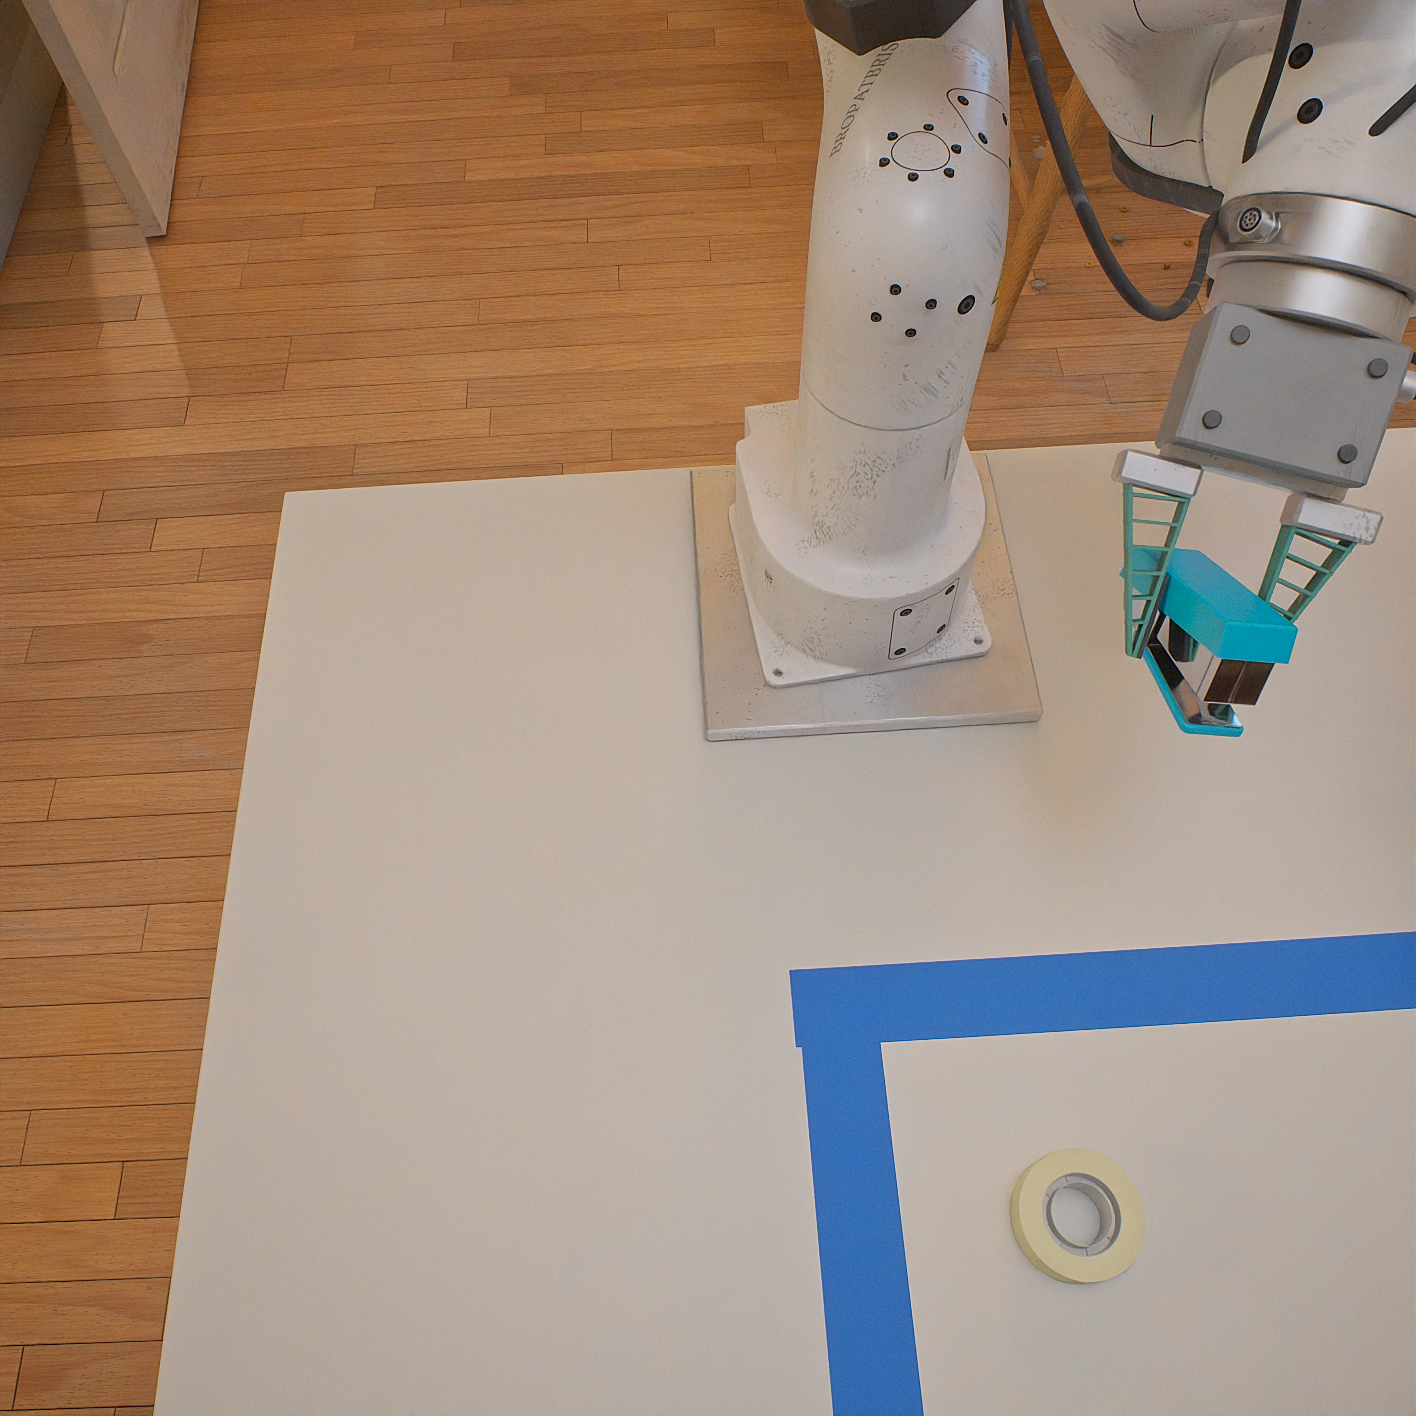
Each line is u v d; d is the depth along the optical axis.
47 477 1.680
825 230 0.457
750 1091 0.561
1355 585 0.691
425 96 2.084
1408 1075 0.556
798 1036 0.573
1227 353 0.399
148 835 1.405
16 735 1.476
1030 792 0.632
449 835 0.629
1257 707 0.653
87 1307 1.159
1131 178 0.447
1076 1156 0.525
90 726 1.480
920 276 0.440
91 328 1.825
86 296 1.860
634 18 2.182
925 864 0.614
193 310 1.837
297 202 1.955
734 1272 0.523
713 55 2.120
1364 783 0.629
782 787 0.637
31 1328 1.150
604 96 2.070
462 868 0.620
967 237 0.438
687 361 1.754
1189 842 0.616
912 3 0.459
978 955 0.590
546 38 2.159
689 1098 0.560
